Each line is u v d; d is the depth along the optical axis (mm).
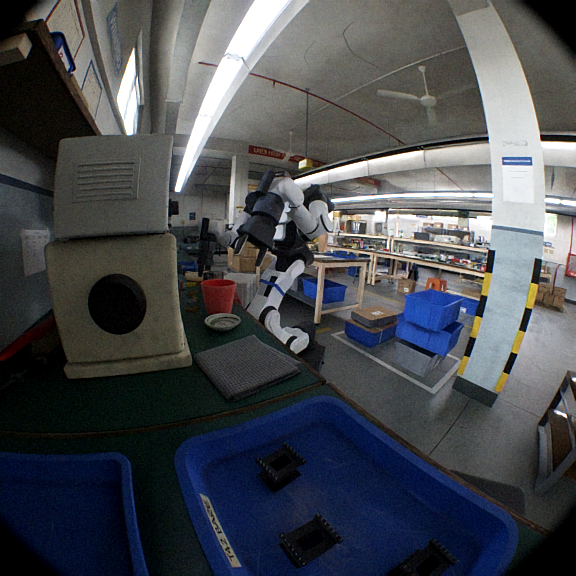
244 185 5368
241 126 4058
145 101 2221
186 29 1004
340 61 1884
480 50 596
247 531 119
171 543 92
